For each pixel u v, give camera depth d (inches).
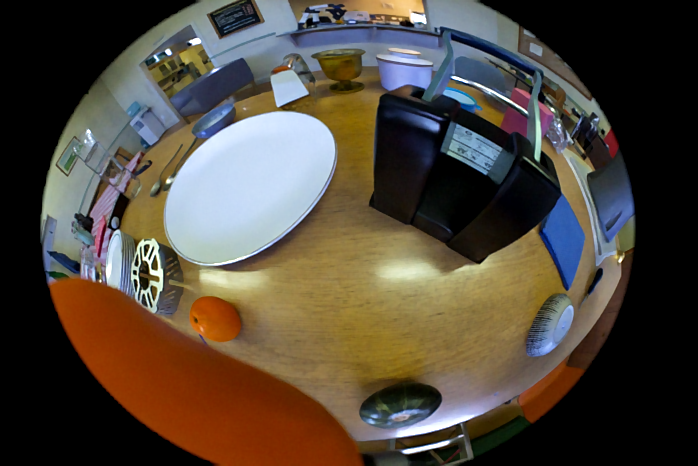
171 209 9.48
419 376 5.51
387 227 8.09
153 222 10.70
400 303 6.94
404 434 3.52
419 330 6.40
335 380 5.97
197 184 10.44
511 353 4.68
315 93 12.16
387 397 3.95
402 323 6.62
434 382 5.20
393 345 6.33
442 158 5.20
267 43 47.29
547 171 2.25
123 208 12.75
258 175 9.71
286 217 8.01
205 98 45.98
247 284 8.01
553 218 6.29
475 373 4.85
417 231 7.85
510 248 6.82
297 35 44.58
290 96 9.53
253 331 7.18
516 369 3.95
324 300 7.38
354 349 6.48
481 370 4.83
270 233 7.76
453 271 7.03
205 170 10.80
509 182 3.05
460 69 19.68
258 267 8.23
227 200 9.45
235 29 27.72
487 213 4.16
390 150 4.59
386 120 3.88
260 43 45.96
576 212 6.03
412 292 7.02
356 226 8.29
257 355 6.72
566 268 4.99
